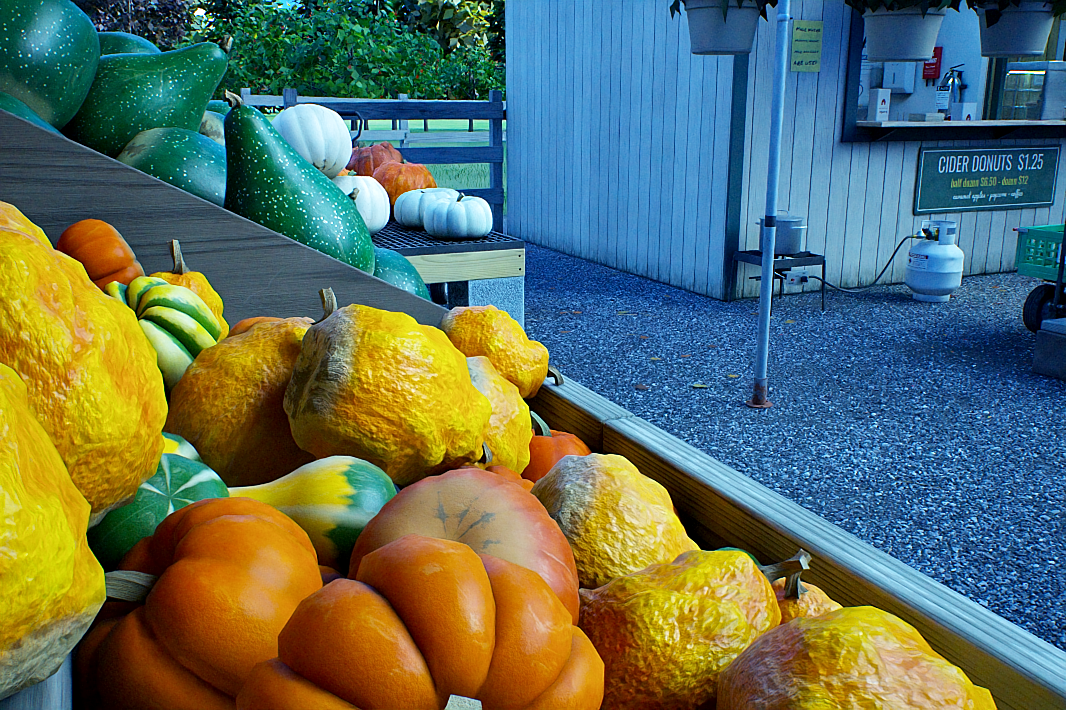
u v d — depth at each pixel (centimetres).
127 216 83.5
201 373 57.4
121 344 31.8
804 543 59.6
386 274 106.0
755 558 61.3
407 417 50.9
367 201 297.2
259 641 29.7
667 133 596.0
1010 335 483.9
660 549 48.8
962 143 615.3
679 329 494.6
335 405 50.3
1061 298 472.7
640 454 76.7
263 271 89.5
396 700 21.2
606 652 38.5
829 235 585.8
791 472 302.8
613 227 669.9
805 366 426.0
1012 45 374.7
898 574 55.3
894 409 364.5
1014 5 368.8
